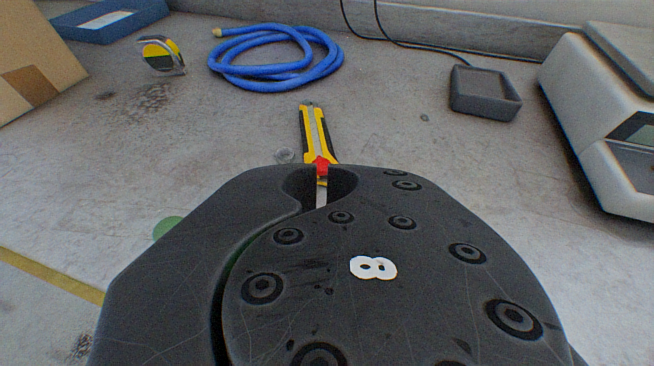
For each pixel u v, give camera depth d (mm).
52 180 294
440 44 557
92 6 630
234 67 414
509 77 469
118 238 247
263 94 419
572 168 316
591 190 293
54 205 271
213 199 56
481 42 529
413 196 60
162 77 454
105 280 220
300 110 358
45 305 962
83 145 334
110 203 274
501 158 326
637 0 428
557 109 363
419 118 380
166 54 423
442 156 327
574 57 353
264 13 625
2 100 352
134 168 308
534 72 484
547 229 258
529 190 292
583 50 344
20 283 1013
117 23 551
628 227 260
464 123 374
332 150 307
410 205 55
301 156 324
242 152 328
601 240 250
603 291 218
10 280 1020
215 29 558
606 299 214
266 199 57
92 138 344
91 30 520
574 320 203
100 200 276
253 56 512
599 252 242
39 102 393
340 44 556
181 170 307
